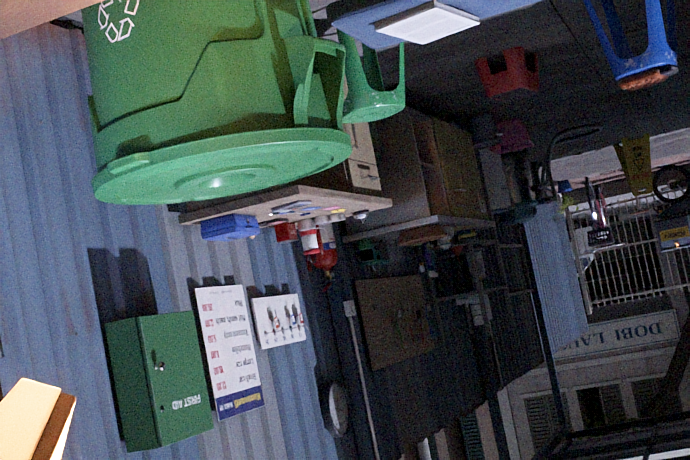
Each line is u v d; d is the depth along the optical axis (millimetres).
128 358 3260
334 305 5147
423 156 5889
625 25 5170
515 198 8598
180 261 3910
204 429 3472
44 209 3132
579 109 7555
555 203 13938
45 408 107
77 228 3282
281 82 2274
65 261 3214
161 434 3214
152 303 3610
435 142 5868
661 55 4169
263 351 4422
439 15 2797
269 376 4424
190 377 3461
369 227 5533
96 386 3224
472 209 6310
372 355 5606
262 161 2407
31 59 3275
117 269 3446
